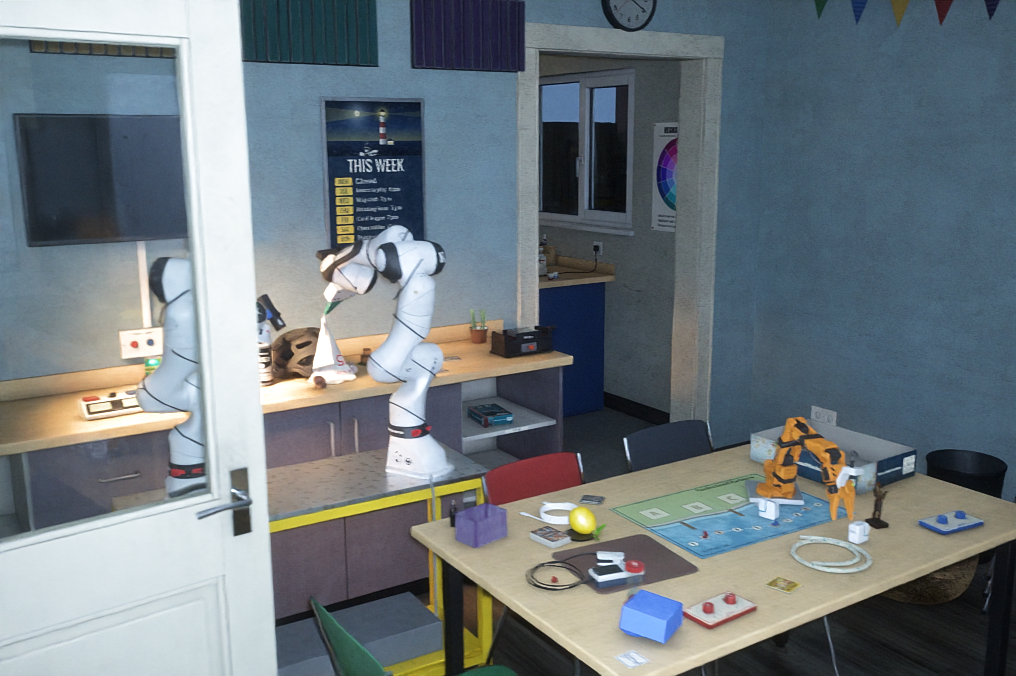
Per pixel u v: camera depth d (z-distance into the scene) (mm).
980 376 4179
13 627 1799
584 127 6368
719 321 5096
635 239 6007
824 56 4675
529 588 2199
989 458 4130
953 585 3608
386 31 3813
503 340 3848
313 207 3765
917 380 4441
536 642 3420
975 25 4027
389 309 4018
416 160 3959
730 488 2814
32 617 1817
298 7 3567
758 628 2014
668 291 5803
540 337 3934
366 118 3810
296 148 3690
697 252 4927
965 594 3765
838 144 4662
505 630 3505
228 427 2009
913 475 2918
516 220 4293
